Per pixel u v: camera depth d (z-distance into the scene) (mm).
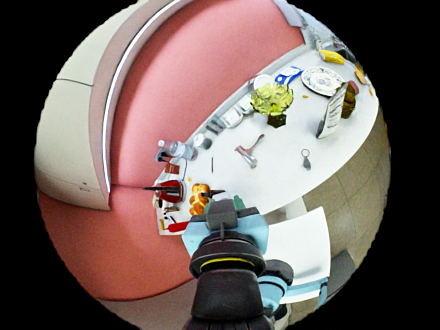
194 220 116
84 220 348
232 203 105
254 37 209
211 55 286
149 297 291
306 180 249
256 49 268
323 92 190
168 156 736
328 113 124
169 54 235
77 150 128
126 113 371
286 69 291
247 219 97
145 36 111
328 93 173
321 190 635
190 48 238
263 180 362
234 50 275
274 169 340
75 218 268
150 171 858
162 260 706
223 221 87
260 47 256
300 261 155
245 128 467
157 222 969
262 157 383
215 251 54
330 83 156
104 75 96
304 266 135
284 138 330
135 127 462
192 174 675
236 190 433
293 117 308
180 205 703
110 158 536
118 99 292
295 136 299
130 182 885
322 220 162
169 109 465
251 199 377
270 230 270
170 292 418
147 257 626
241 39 224
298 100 292
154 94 365
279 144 341
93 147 210
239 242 61
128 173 758
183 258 874
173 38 179
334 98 88
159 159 722
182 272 731
